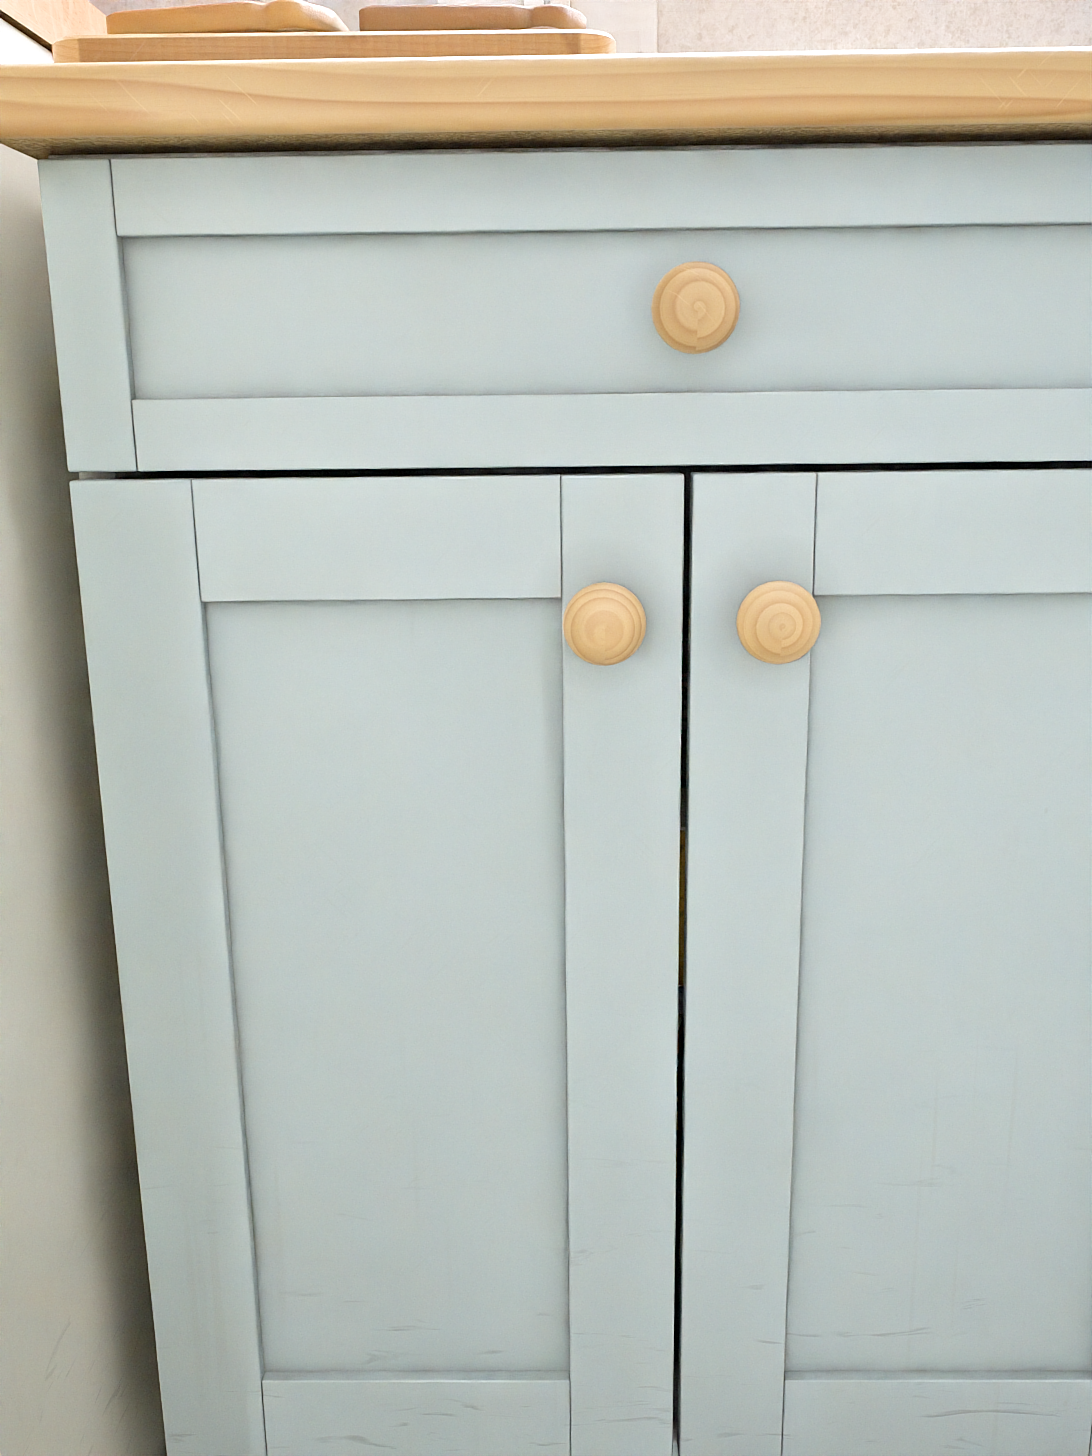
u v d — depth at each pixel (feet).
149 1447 2.781
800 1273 2.441
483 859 2.251
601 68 1.847
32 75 1.858
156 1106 2.344
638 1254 2.406
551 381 2.056
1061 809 2.216
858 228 1.995
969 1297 2.449
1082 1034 2.316
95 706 2.166
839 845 2.236
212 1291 2.436
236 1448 2.521
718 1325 2.441
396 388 2.062
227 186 1.968
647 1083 2.321
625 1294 2.427
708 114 1.861
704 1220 2.387
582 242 2.005
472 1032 2.330
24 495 2.188
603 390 2.058
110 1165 2.564
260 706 2.190
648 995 2.280
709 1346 2.452
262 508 2.084
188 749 2.182
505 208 1.971
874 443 2.048
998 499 2.066
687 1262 2.409
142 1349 2.742
